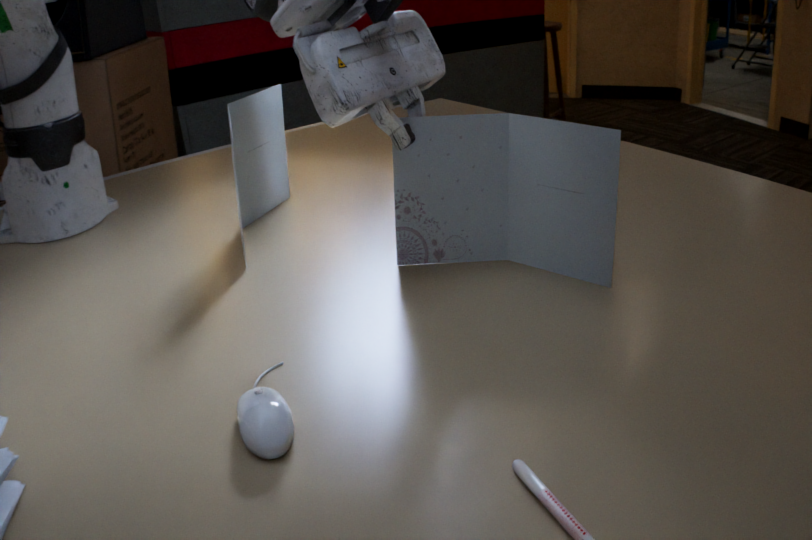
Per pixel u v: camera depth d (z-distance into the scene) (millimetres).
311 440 506
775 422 489
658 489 439
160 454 493
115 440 508
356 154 1184
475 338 627
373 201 966
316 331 650
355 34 678
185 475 473
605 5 5500
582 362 583
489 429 509
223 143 2443
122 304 715
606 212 681
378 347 620
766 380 539
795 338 593
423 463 479
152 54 2054
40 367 604
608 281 702
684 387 540
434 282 732
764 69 7286
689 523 409
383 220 899
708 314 643
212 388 570
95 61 1748
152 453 494
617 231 837
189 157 1231
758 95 5935
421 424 519
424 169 737
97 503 445
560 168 699
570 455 477
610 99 5723
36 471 473
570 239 716
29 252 862
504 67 3286
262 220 920
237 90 2426
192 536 420
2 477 419
